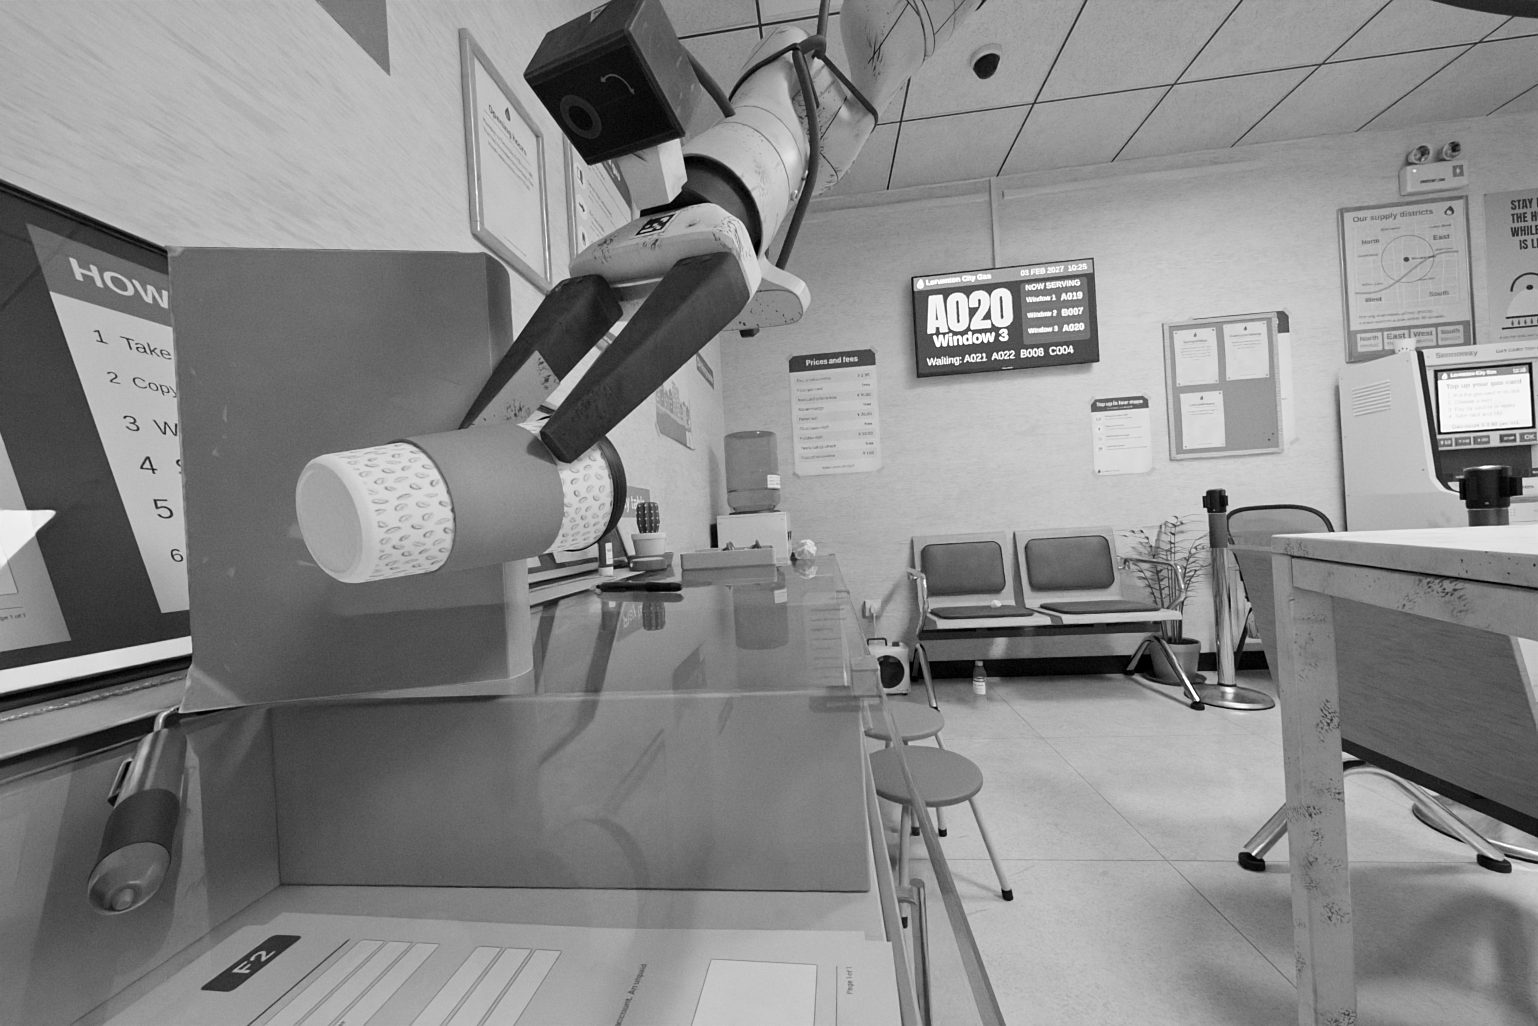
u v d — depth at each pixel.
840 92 0.397
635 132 0.261
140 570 0.353
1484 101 2.649
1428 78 2.470
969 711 2.538
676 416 2.094
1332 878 0.448
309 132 0.600
